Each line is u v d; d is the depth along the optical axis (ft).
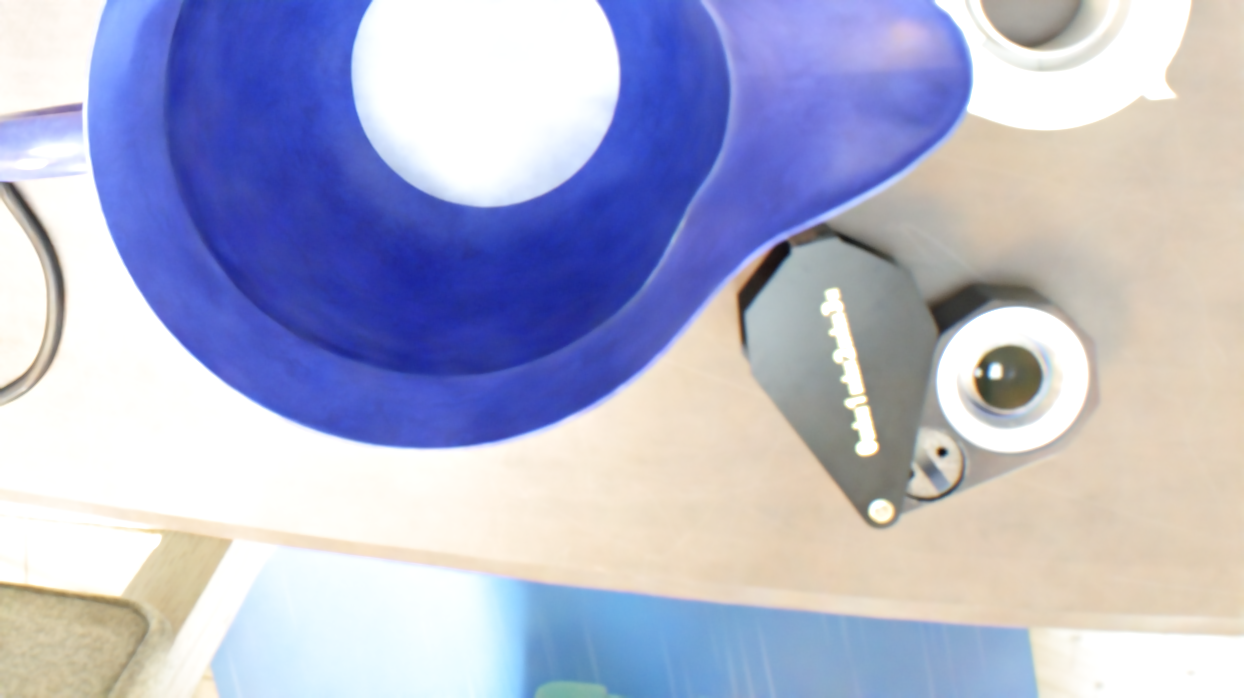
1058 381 0.774
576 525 0.935
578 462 0.933
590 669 3.202
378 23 0.971
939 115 0.489
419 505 0.981
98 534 2.079
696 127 0.793
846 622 2.954
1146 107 0.777
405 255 0.912
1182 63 0.767
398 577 3.395
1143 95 0.778
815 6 0.523
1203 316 0.764
